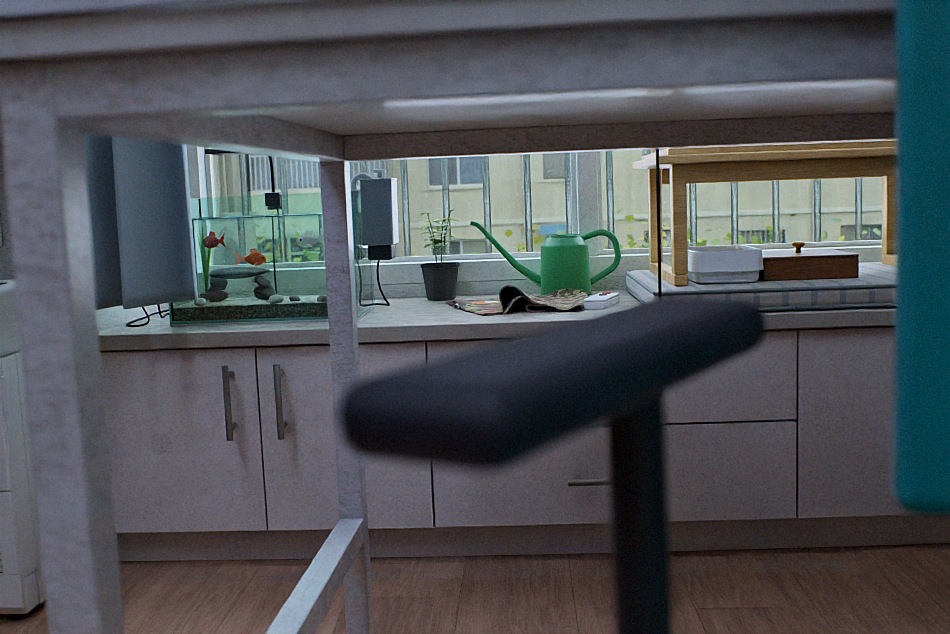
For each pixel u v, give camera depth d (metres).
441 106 1.004
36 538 1.698
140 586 1.804
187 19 0.559
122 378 1.843
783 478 1.802
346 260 1.413
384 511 1.847
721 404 1.792
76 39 0.566
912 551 1.819
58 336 0.598
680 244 1.812
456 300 2.021
